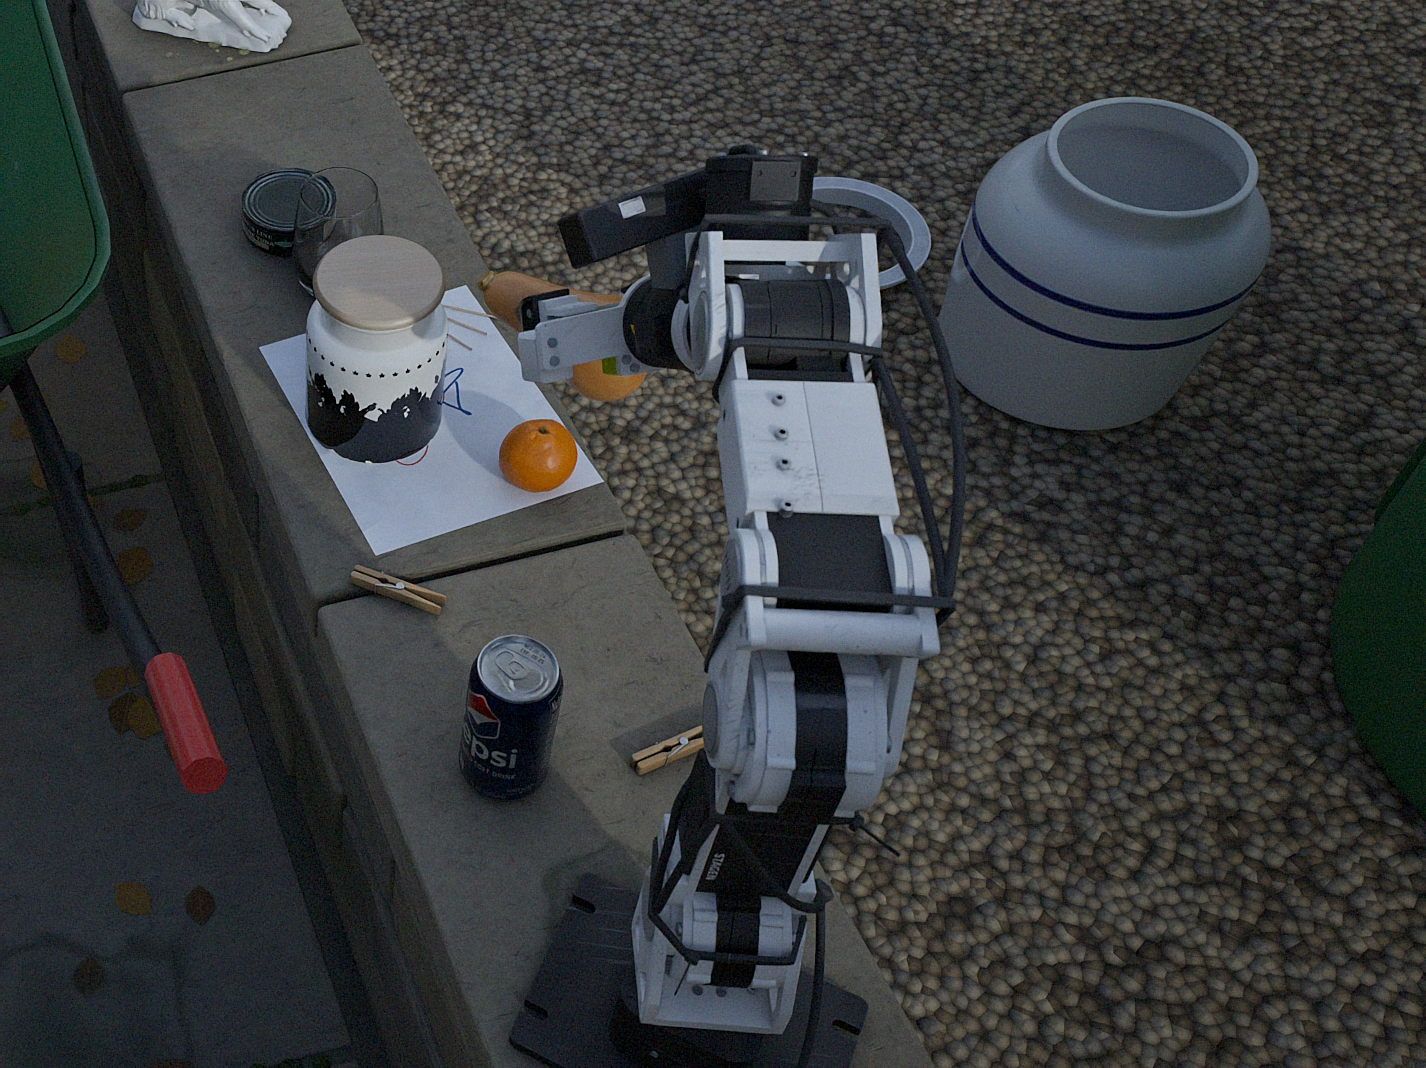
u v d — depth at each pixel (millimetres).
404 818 1167
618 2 2509
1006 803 1659
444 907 1124
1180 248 1768
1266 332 2025
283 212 1524
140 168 1677
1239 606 1788
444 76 2425
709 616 1814
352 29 1740
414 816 1167
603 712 1211
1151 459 1915
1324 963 1548
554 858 1142
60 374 2231
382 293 1276
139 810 1814
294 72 1700
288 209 1526
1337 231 2122
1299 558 1822
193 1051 1646
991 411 1972
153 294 2010
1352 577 1727
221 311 1490
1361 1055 1497
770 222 877
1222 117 2266
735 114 2333
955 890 1606
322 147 1624
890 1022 1062
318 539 1324
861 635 751
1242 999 1531
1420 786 1609
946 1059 1508
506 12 2511
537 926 1112
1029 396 1924
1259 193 1827
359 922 1604
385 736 1208
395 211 1560
